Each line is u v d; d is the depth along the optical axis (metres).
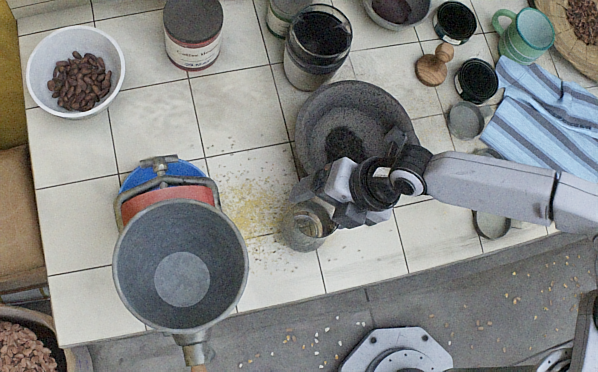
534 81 1.155
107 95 1.112
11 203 1.557
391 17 1.170
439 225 1.075
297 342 1.850
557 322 1.863
